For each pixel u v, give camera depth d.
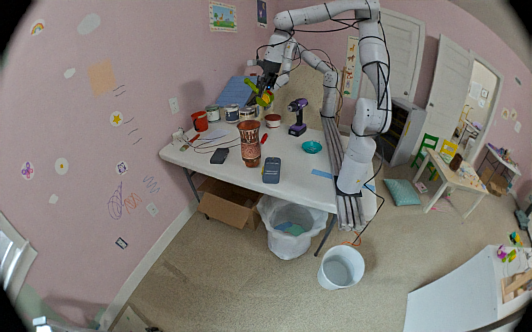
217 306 0.815
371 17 0.336
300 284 0.947
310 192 0.633
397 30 1.310
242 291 0.913
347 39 1.744
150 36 0.594
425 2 0.748
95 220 0.560
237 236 1.257
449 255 0.829
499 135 0.957
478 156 1.475
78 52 0.261
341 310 0.765
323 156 0.819
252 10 1.309
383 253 1.045
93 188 0.548
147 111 0.795
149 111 0.809
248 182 0.687
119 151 0.682
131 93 0.653
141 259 0.893
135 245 0.846
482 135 1.269
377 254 1.049
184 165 0.824
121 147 0.690
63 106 0.300
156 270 0.955
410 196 1.364
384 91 0.344
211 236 1.248
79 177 0.459
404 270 0.885
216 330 0.679
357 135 0.420
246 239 1.238
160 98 0.853
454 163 1.010
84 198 0.493
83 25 0.201
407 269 0.884
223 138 0.985
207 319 0.733
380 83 0.368
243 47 1.452
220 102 1.306
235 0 1.029
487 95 1.447
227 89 1.349
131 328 0.519
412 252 0.986
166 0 0.529
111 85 0.520
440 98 1.427
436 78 1.287
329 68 0.983
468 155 1.764
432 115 1.630
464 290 0.263
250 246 1.190
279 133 1.016
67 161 0.382
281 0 1.655
